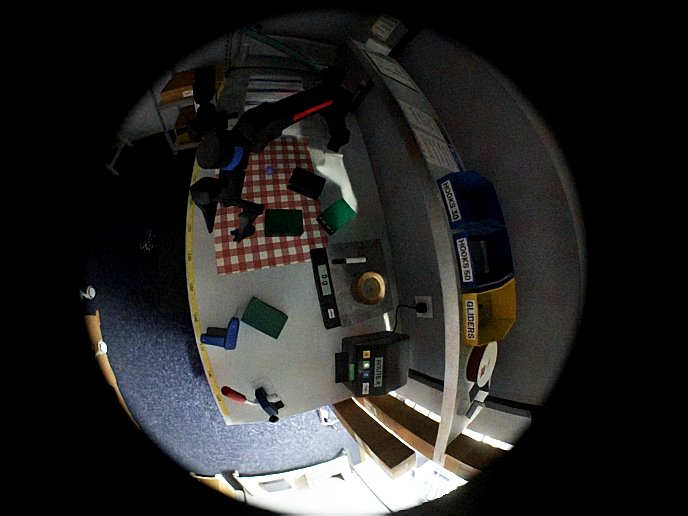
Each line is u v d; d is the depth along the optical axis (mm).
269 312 529
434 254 593
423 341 656
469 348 298
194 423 897
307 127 695
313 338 615
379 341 568
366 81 717
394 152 689
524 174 255
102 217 760
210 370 459
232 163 272
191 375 1022
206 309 493
